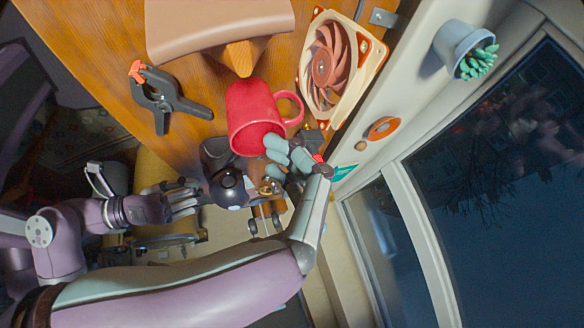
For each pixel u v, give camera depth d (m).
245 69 0.086
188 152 0.313
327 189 0.092
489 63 0.107
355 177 0.747
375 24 0.174
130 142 1.046
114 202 0.190
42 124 0.450
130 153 1.151
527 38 0.086
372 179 0.649
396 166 0.504
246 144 0.244
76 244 0.121
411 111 0.332
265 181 0.620
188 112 0.203
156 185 0.230
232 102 0.195
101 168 0.183
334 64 0.150
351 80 0.131
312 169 0.101
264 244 0.059
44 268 0.072
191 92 0.197
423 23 0.128
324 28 0.148
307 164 0.105
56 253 0.089
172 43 0.055
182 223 1.057
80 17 0.054
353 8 0.149
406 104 0.297
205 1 0.054
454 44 0.122
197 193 0.291
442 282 0.349
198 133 0.277
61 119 0.534
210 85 0.200
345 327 0.830
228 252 0.053
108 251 1.405
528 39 0.086
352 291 0.852
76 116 0.598
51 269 0.078
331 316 1.025
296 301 1.768
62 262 0.094
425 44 0.157
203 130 0.275
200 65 0.168
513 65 0.127
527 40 0.089
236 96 0.194
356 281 0.881
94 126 0.741
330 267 0.907
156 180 1.029
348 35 0.116
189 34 0.055
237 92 0.196
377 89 0.244
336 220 1.038
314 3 0.138
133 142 1.063
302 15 0.150
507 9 0.085
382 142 0.467
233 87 0.203
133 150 1.140
